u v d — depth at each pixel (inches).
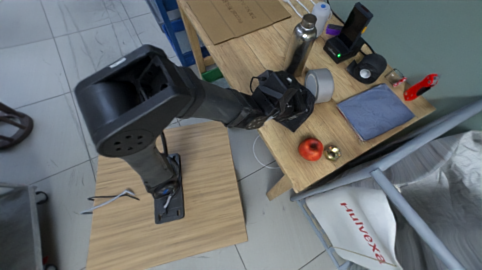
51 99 59.66
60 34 69.50
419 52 27.33
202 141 25.08
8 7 72.81
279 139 25.66
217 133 25.60
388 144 36.35
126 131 8.67
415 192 35.67
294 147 25.30
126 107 9.11
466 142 26.44
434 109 28.41
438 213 33.60
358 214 28.49
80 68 64.43
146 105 8.52
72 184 50.45
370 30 31.78
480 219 28.58
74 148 54.09
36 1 74.85
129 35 70.98
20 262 40.24
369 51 32.42
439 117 28.73
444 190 31.52
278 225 48.43
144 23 73.63
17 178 50.69
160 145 24.65
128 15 74.79
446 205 31.98
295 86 17.40
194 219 21.49
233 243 20.74
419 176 22.74
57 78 62.56
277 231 47.90
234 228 21.30
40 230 46.46
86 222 47.25
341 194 29.09
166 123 9.80
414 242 32.58
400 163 28.39
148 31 72.16
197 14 33.86
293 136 25.90
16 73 62.56
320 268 45.32
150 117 8.79
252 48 31.73
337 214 33.92
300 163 24.49
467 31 22.85
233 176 23.49
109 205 21.75
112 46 68.63
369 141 26.05
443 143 25.26
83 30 70.84
